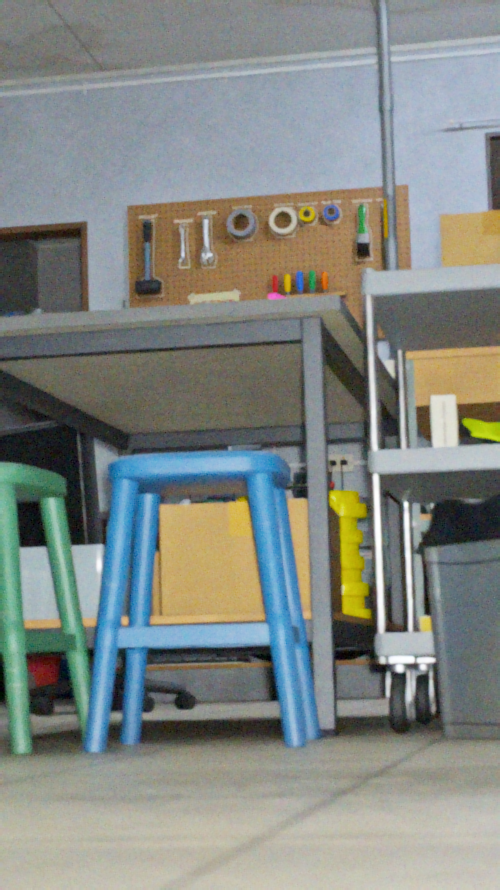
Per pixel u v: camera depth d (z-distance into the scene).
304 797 1.596
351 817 1.367
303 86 7.548
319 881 0.959
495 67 7.407
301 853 1.108
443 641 2.810
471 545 2.752
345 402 4.128
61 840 1.243
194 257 7.523
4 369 3.558
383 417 4.138
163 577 3.206
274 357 3.510
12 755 2.646
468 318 3.404
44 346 3.197
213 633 2.689
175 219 7.558
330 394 4.001
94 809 1.524
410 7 7.053
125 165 7.649
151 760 2.368
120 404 4.061
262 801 1.562
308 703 2.929
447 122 7.416
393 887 0.923
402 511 3.686
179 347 3.154
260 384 3.834
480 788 1.648
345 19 7.163
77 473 5.363
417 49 7.461
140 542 2.957
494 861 1.032
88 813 1.482
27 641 2.765
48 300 10.512
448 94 7.430
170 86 7.655
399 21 7.202
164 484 2.815
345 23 7.207
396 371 3.725
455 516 2.795
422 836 1.197
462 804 1.464
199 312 3.095
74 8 6.962
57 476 2.936
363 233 7.361
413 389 3.891
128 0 6.895
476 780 1.765
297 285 7.382
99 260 7.618
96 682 2.685
